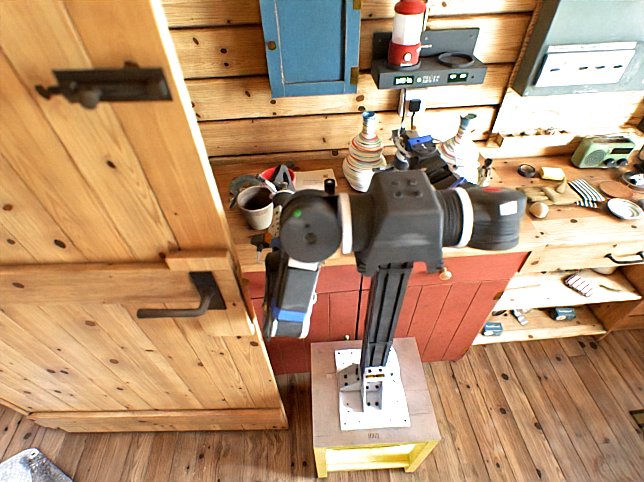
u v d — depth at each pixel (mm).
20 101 420
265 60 1039
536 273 1404
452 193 554
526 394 1499
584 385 1520
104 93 378
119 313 768
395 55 965
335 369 1114
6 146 464
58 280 643
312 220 524
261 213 945
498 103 1200
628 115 1258
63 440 1412
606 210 1138
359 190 1134
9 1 346
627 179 1248
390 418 999
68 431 1415
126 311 763
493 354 1629
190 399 1160
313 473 1313
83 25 362
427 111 1203
